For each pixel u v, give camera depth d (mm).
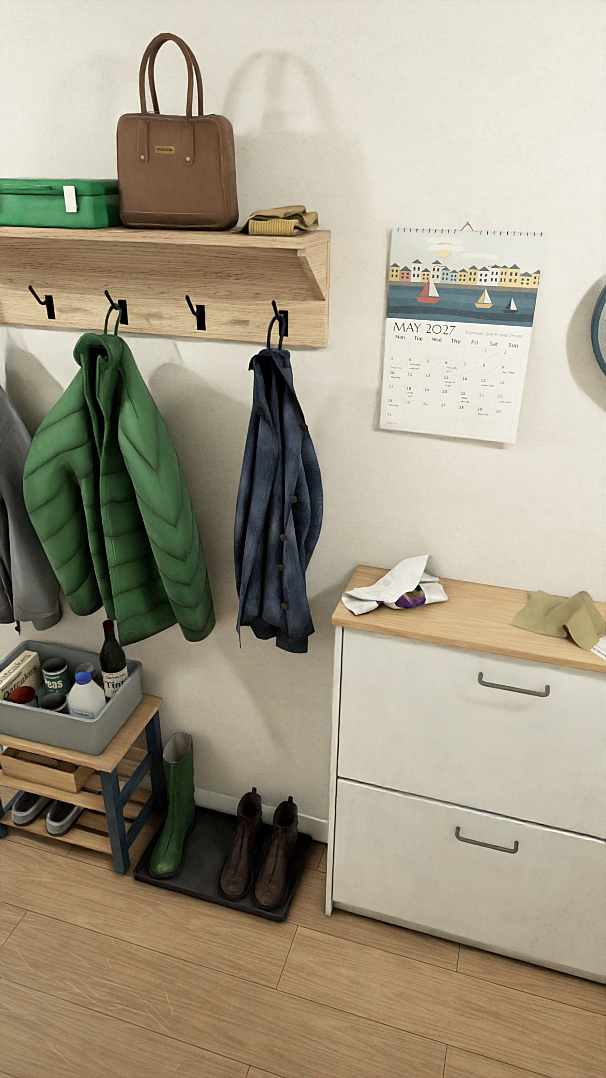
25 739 2093
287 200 1536
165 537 1712
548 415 1566
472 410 1594
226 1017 1852
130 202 1478
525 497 1658
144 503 1698
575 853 1737
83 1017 1848
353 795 1871
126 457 1698
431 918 1981
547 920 1857
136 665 2211
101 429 1754
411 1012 1867
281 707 2151
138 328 1743
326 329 1610
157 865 2190
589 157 1346
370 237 1518
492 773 1708
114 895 2158
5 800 2475
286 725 2176
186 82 1496
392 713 1720
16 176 1691
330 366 1662
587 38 1272
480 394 1576
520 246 1436
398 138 1425
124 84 1533
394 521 1782
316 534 1842
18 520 1975
